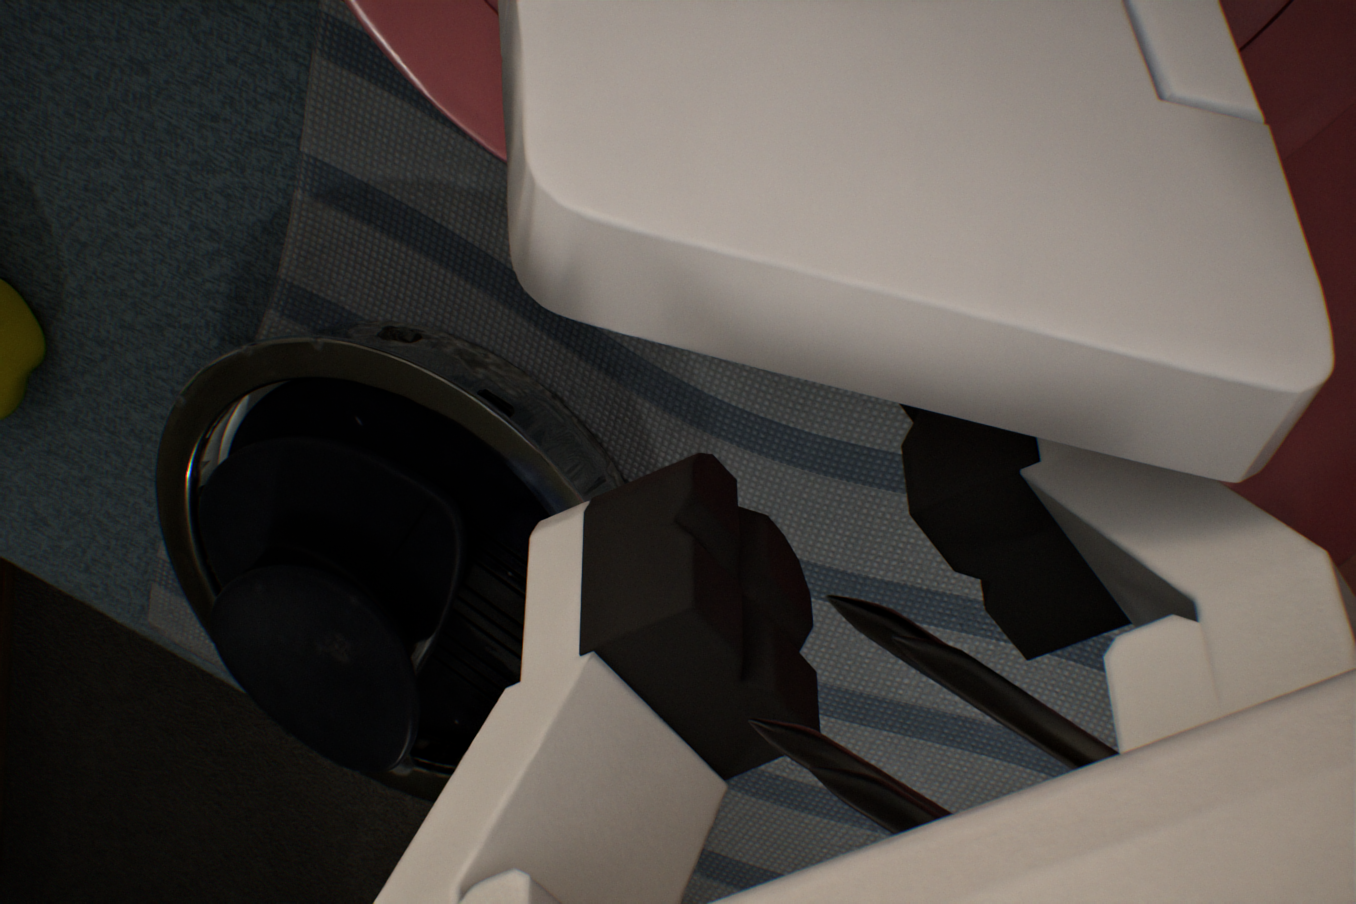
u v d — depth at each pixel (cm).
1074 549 14.6
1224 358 11.3
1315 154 25.9
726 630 15.3
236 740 201.1
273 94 42.1
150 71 43.1
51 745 214.1
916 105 11.9
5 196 46.8
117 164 44.9
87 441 49.9
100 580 52.4
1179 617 12.4
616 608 15.4
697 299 11.5
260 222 44.0
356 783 196.9
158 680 201.2
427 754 47.4
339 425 43.6
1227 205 11.8
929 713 43.3
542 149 11.3
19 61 44.5
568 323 41.9
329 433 43.8
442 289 42.8
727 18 12.0
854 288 11.2
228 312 45.8
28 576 201.2
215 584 47.0
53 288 47.6
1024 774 43.1
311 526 43.3
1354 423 28.1
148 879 219.3
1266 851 10.2
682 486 15.8
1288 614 12.0
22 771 218.6
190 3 41.8
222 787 205.8
